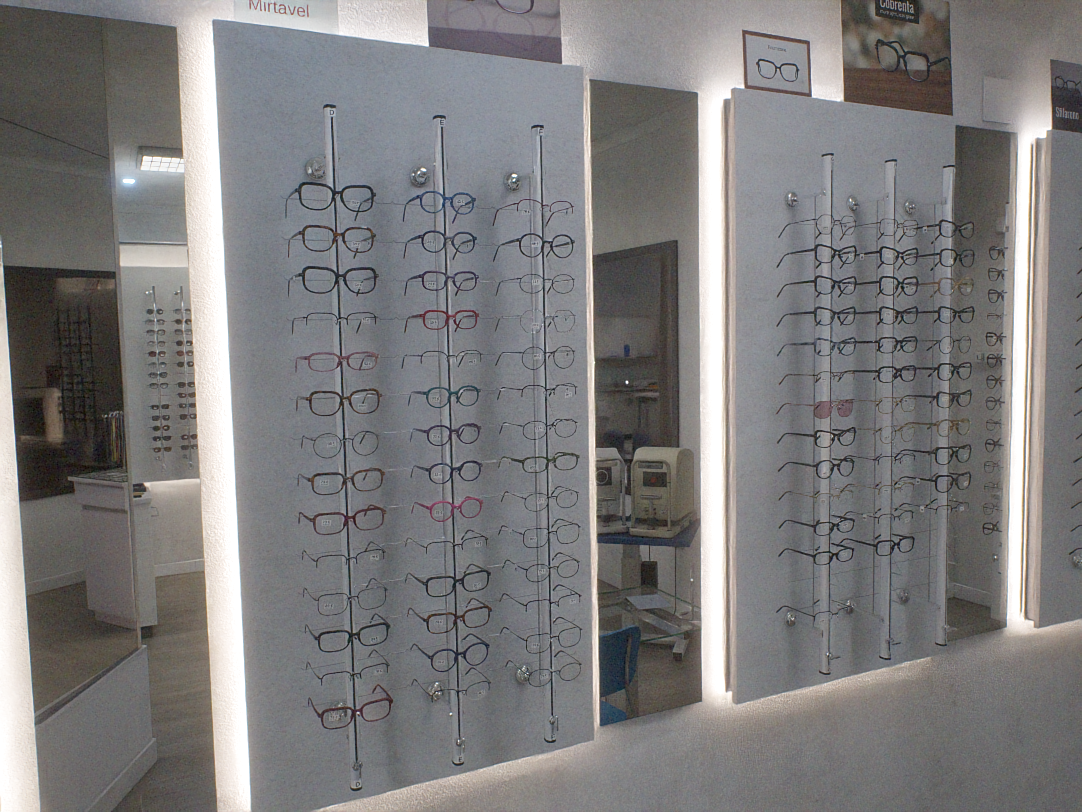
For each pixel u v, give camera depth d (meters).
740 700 2.344
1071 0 2.889
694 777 2.406
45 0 1.626
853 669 2.520
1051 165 2.760
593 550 2.219
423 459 1.910
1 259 1.621
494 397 1.975
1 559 1.651
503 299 1.969
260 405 1.753
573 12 2.100
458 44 1.893
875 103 2.429
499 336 1.971
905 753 2.768
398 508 1.893
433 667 1.777
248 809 1.882
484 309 1.951
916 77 2.498
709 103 2.287
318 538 1.821
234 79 1.693
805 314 2.358
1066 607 2.936
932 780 2.832
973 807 2.929
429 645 1.944
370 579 1.826
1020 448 2.919
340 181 1.794
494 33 1.930
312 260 1.780
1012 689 2.980
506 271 1.968
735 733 2.460
